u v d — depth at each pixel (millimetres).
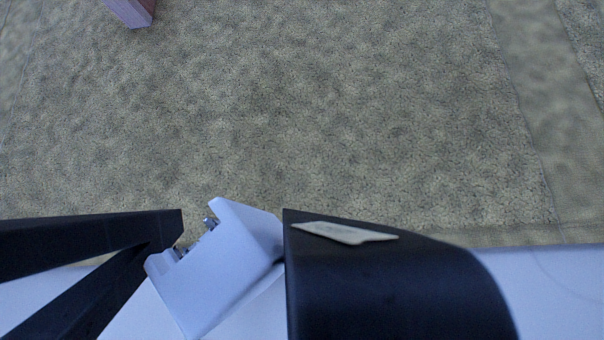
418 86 147
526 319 114
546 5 149
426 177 133
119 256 75
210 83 169
